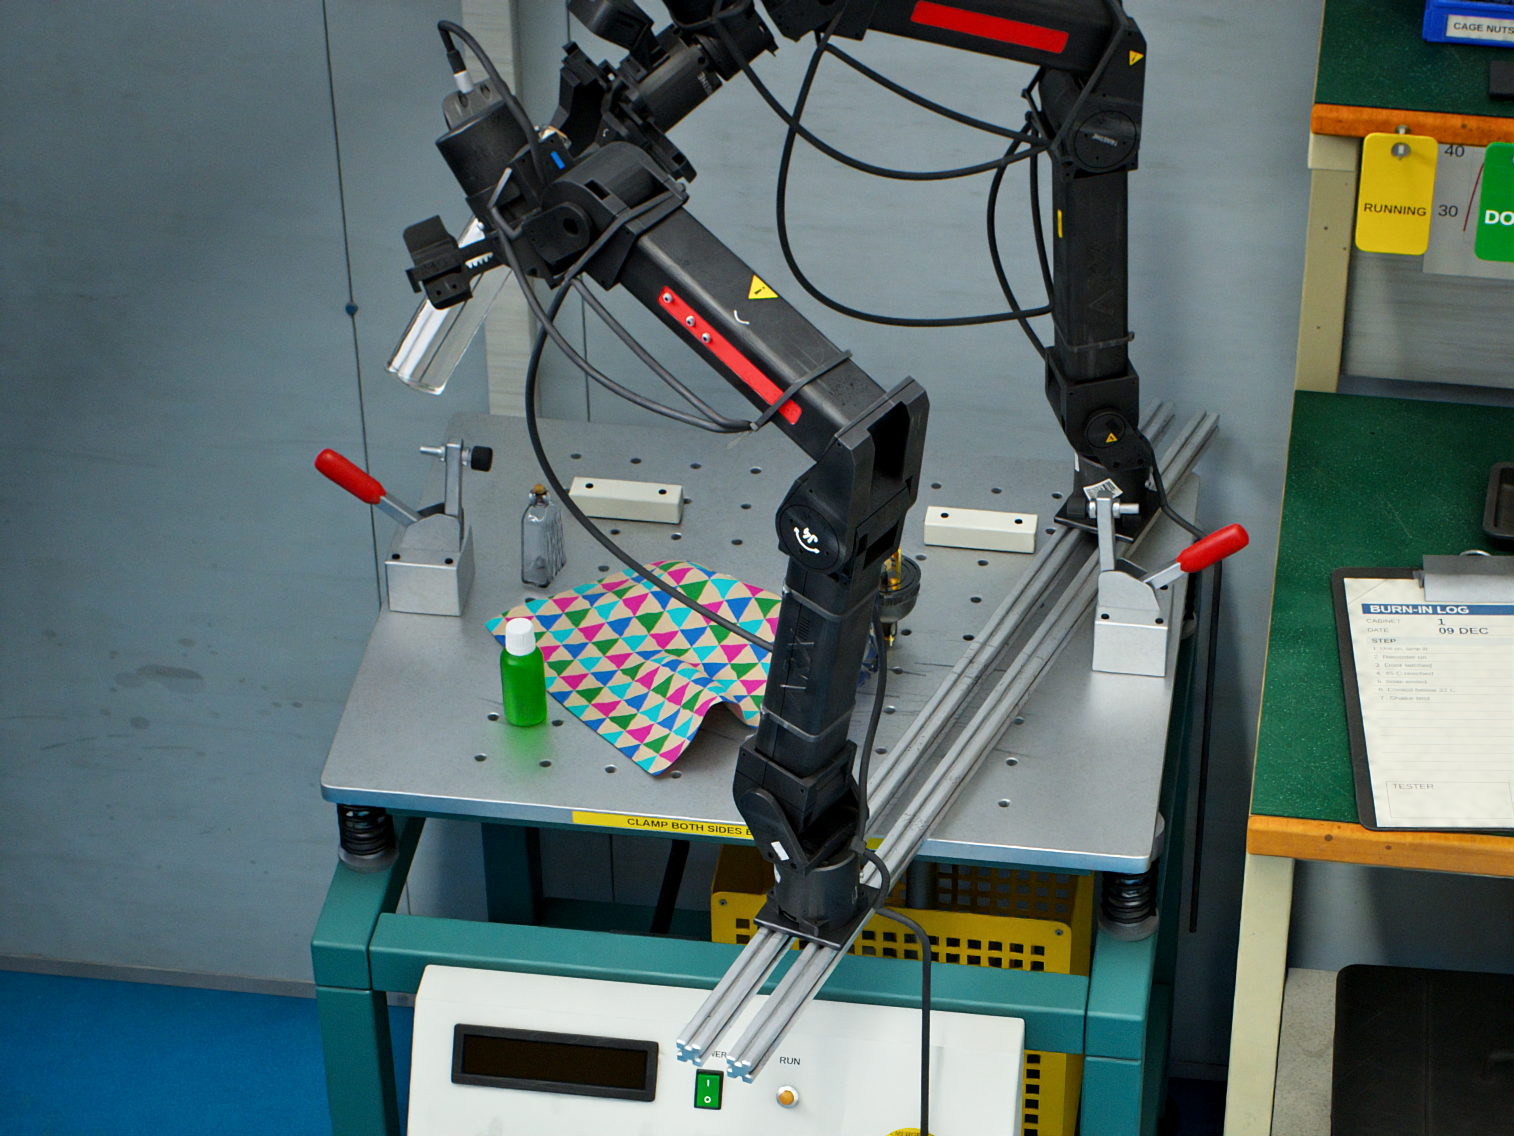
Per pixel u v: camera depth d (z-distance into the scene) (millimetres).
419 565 3353
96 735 4011
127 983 4218
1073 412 3354
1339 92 3050
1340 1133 3597
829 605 2866
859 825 3053
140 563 3867
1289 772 3152
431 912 4116
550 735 3277
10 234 3641
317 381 3709
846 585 2842
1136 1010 3233
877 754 3268
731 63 3067
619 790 3230
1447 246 3438
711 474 3532
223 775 4027
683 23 3052
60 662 3956
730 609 3366
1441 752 3166
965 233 3536
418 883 4092
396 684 3319
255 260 3632
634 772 3246
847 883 3059
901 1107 3223
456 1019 3240
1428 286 3466
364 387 3708
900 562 3335
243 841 4081
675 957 3266
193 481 3797
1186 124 3444
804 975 3051
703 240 2791
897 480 2834
